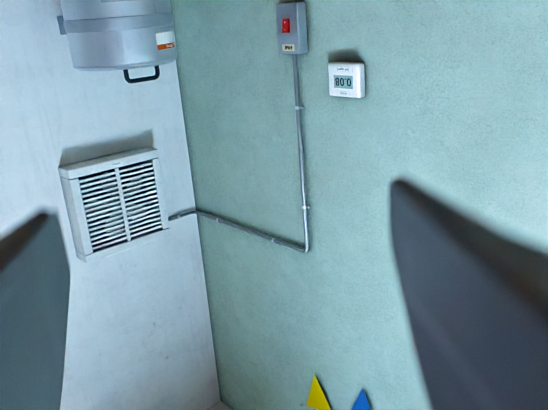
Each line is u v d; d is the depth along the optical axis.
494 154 1.204
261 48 1.646
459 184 1.285
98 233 1.929
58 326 0.091
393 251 0.099
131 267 2.042
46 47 1.715
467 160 1.254
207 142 1.982
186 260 2.185
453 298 0.074
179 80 2.004
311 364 1.888
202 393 2.373
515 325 0.059
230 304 2.167
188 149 2.085
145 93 1.940
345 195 1.558
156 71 1.586
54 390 0.088
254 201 1.874
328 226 1.643
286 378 2.022
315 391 1.893
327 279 1.710
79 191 1.785
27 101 1.712
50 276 0.090
